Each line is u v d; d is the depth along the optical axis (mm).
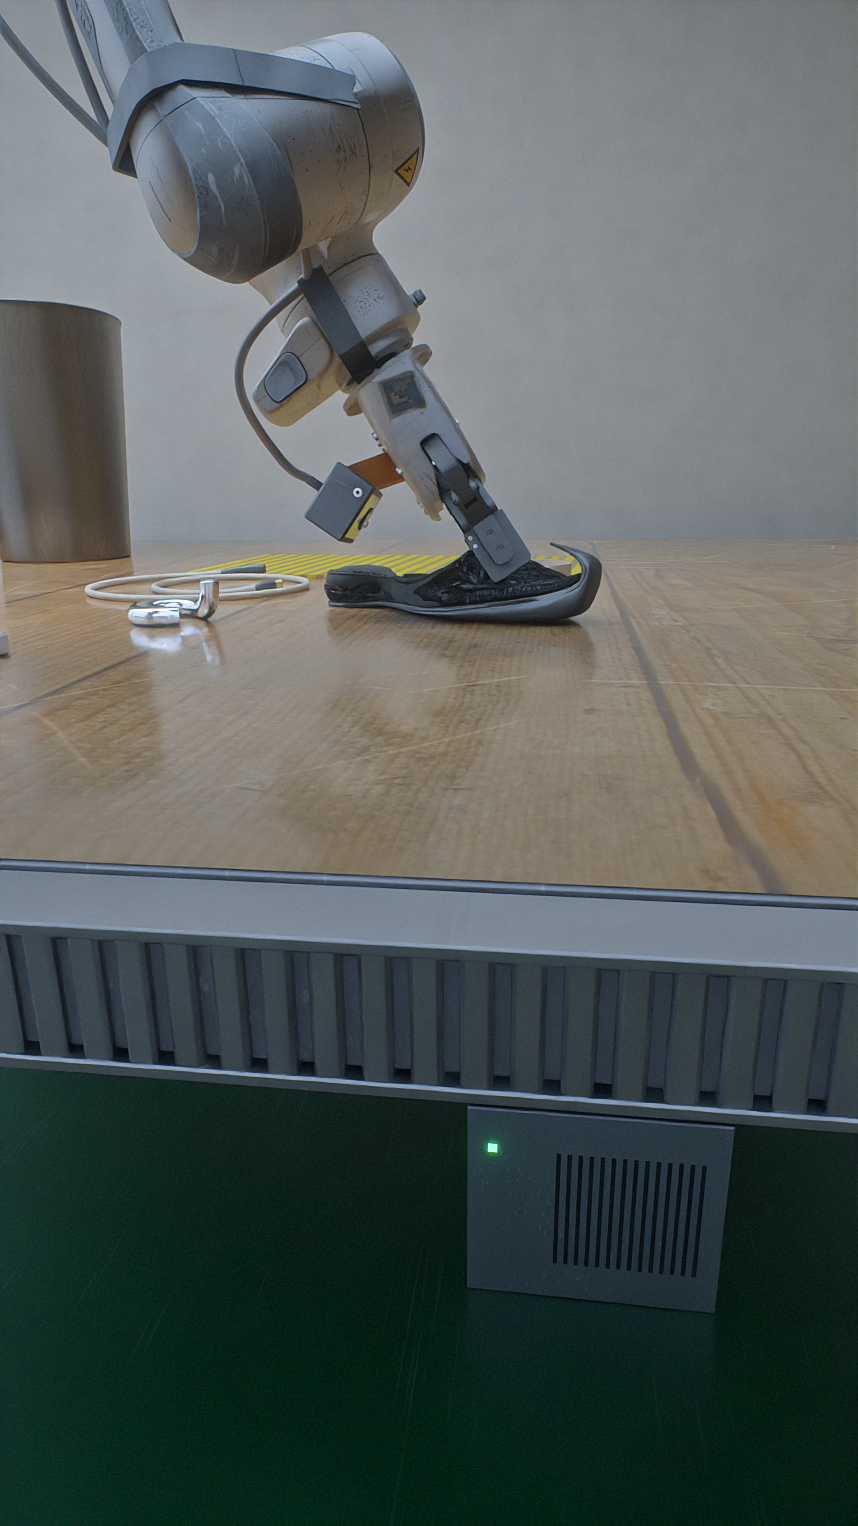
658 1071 221
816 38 1300
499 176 1400
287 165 496
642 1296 874
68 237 1502
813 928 220
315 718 405
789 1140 1092
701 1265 853
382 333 620
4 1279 917
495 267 1439
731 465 1486
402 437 616
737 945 213
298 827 280
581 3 1321
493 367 1484
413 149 548
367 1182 1036
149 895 242
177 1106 1166
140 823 284
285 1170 1056
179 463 1593
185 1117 1145
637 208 1391
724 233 1387
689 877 242
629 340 1448
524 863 252
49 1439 763
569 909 231
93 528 1172
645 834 271
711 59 1323
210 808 297
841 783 312
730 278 1405
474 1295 892
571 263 1425
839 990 208
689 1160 820
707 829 274
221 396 1550
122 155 534
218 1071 235
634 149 1368
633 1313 871
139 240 1490
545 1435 761
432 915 229
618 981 215
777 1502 710
